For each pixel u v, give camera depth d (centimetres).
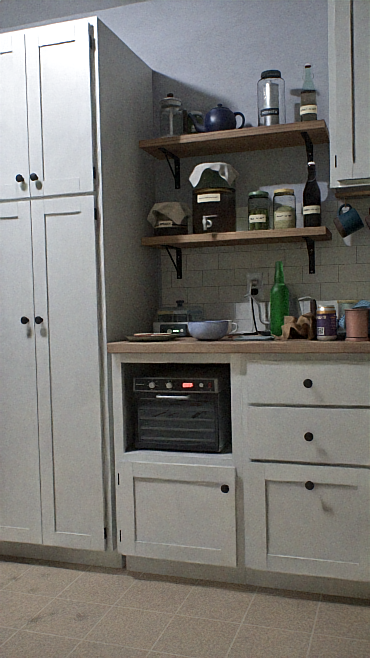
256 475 218.5
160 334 235.7
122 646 191.6
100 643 193.6
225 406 239.2
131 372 249.9
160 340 235.0
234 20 273.3
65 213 238.9
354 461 207.8
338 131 229.9
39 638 197.4
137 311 266.8
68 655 187.4
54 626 204.7
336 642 190.9
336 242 263.3
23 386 248.3
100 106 234.6
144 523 233.6
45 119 239.7
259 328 275.3
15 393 249.6
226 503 222.4
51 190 239.4
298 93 266.3
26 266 244.4
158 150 268.6
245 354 219.8
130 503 234.2
